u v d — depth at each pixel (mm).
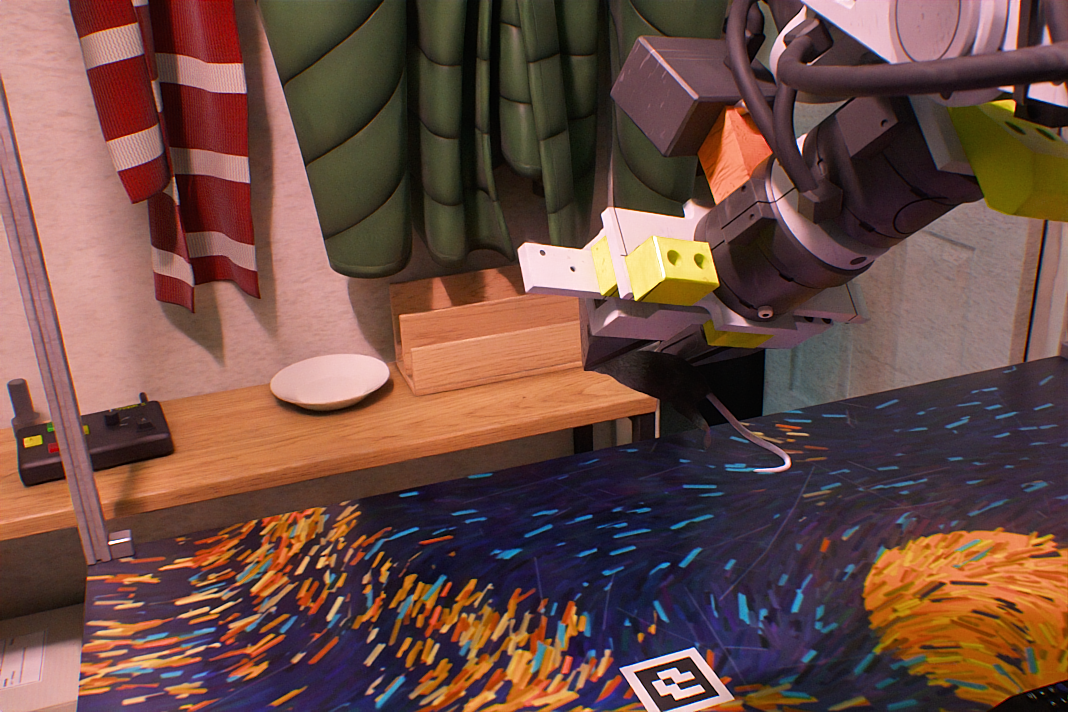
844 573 883
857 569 888
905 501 982
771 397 2637
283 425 1192
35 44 1105
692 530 952
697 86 447
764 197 422
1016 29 295
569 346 1290
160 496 1069
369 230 1142
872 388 2248
